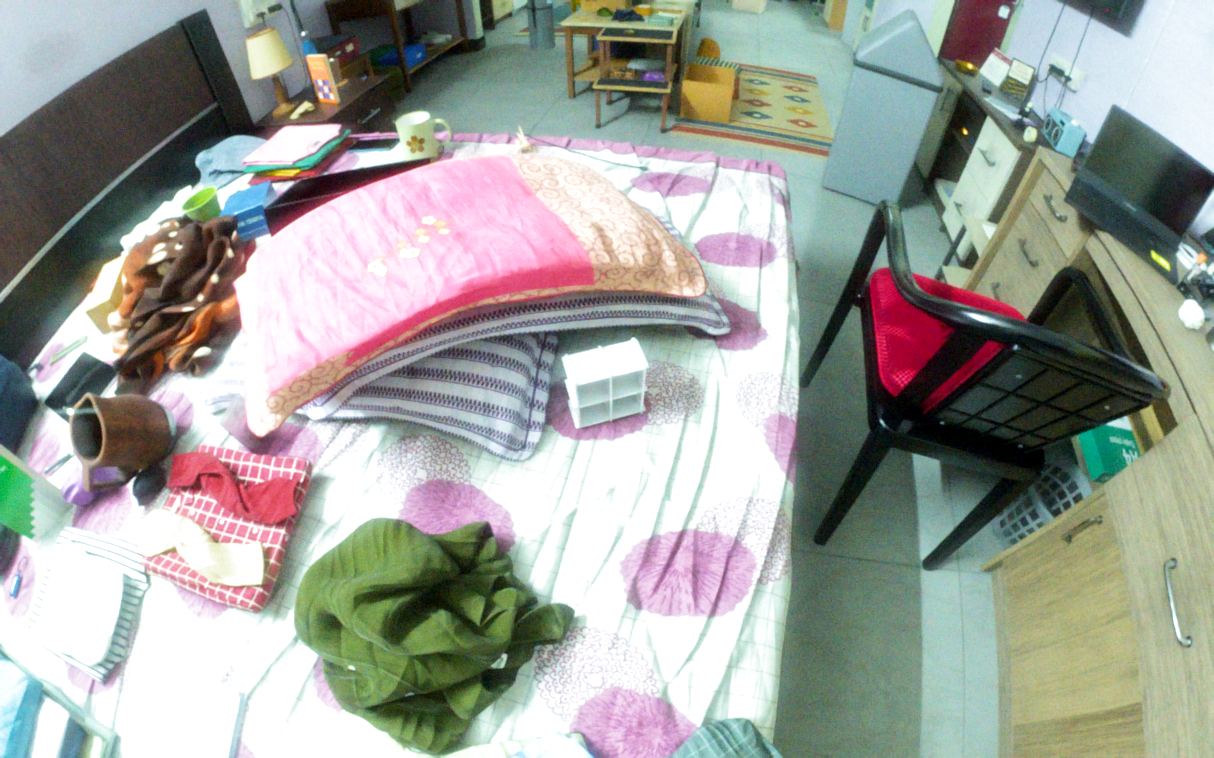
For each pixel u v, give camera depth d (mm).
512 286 603
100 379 786
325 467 699
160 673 471
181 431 724
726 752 454
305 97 1584
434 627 468
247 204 1020
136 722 422
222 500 591
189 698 461
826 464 1275
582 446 735
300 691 502
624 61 2800
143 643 499
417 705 466
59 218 838
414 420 700
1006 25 2531
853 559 1115
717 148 2318
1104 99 1146
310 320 523
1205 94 698
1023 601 872
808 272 1747
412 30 3303
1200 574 418
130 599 529
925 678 929
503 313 674
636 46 3109
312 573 497
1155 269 664
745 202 1133
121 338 782
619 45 2906
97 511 614
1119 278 720
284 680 507
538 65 3120
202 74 1183
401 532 544
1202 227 787
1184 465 495
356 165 1276
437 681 464
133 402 599
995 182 1475
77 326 907
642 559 633
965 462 823
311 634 459
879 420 852
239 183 1277
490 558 593
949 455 824
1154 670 447
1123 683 520
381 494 678
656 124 2475
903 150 1801
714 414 762
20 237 730
